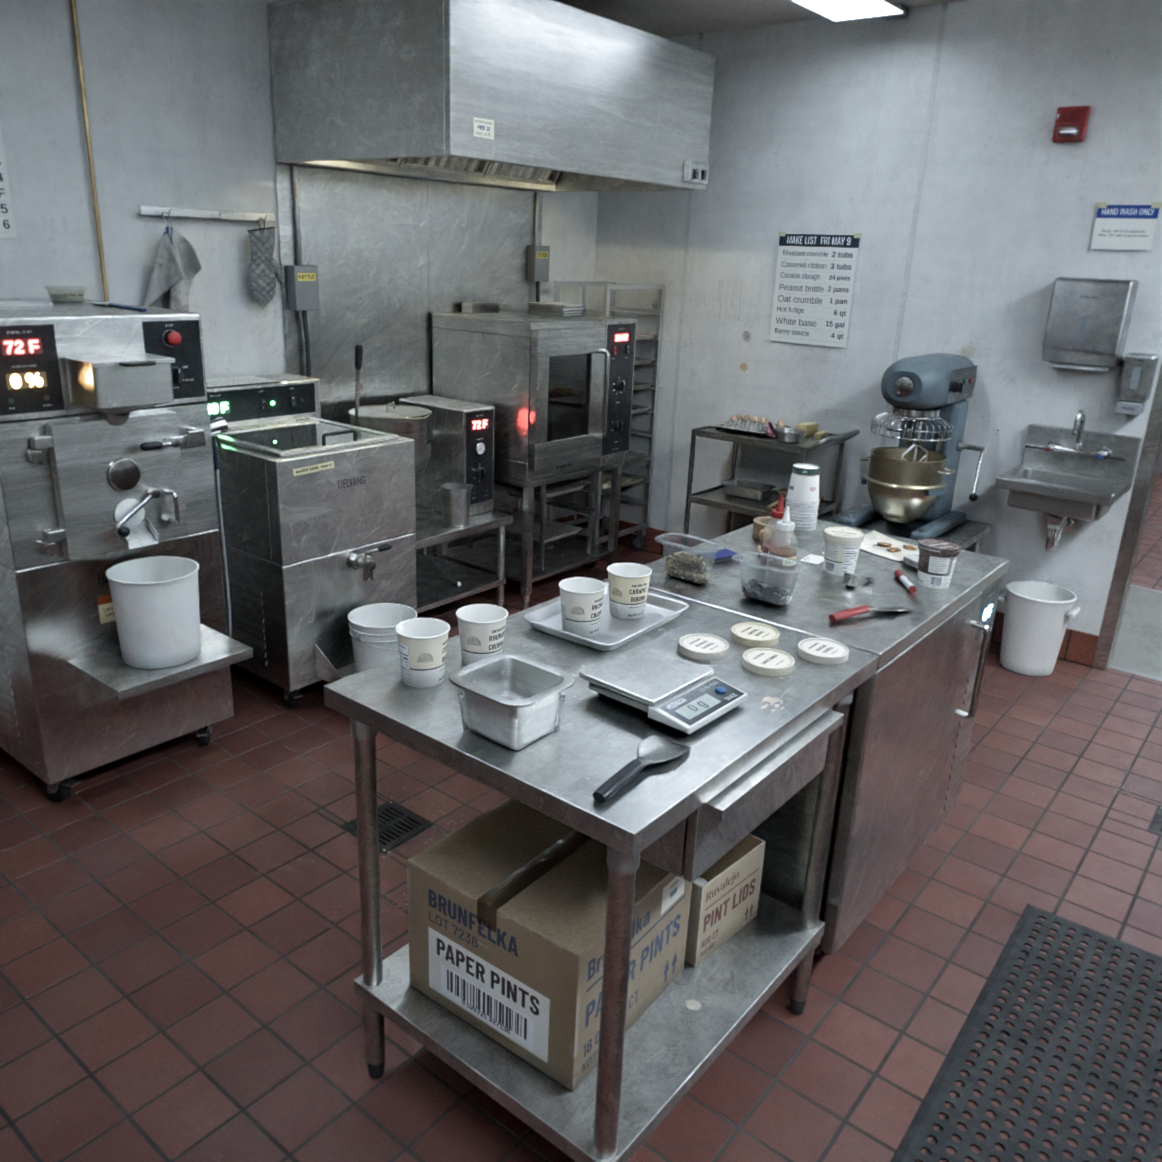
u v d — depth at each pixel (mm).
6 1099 1957
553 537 4857
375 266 4325
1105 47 3771
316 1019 2190
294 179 3891
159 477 2845
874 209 4469
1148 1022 2268
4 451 2536
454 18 3125
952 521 4293
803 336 4818
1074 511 3893
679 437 5432
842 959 2442
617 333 4683
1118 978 2406
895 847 2453
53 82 3166
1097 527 4176
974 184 4178
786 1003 2291
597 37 3664
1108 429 4064
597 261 5515
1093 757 3510
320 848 2809
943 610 2279
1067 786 3305
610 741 1591
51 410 2604
